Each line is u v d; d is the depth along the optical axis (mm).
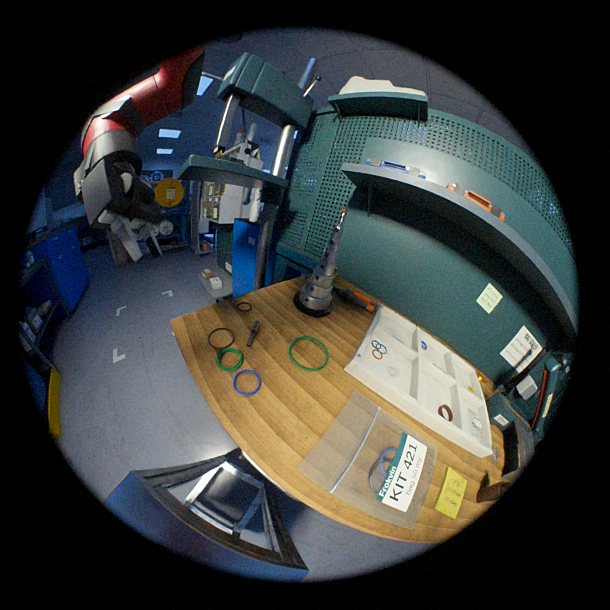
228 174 317
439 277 332
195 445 477
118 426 288
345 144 368
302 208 650
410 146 214
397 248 398
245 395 152
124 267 1571
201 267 2171
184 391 718
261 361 201
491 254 186
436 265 329
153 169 2376
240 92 135
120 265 1535
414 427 137
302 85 186
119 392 452
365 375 194
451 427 104
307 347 245
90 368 386
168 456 347
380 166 240
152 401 555
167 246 2097
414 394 169
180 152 2379
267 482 395
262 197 550
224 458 434
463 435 86
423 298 388
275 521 99
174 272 1850
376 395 186
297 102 243
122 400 429
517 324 143
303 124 344
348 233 491
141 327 941
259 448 105
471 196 131
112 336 707
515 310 148
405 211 334
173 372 787
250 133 725
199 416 630
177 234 2194
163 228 1888
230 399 143
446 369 246
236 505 260
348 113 271
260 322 267
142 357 747
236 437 109
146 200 91
